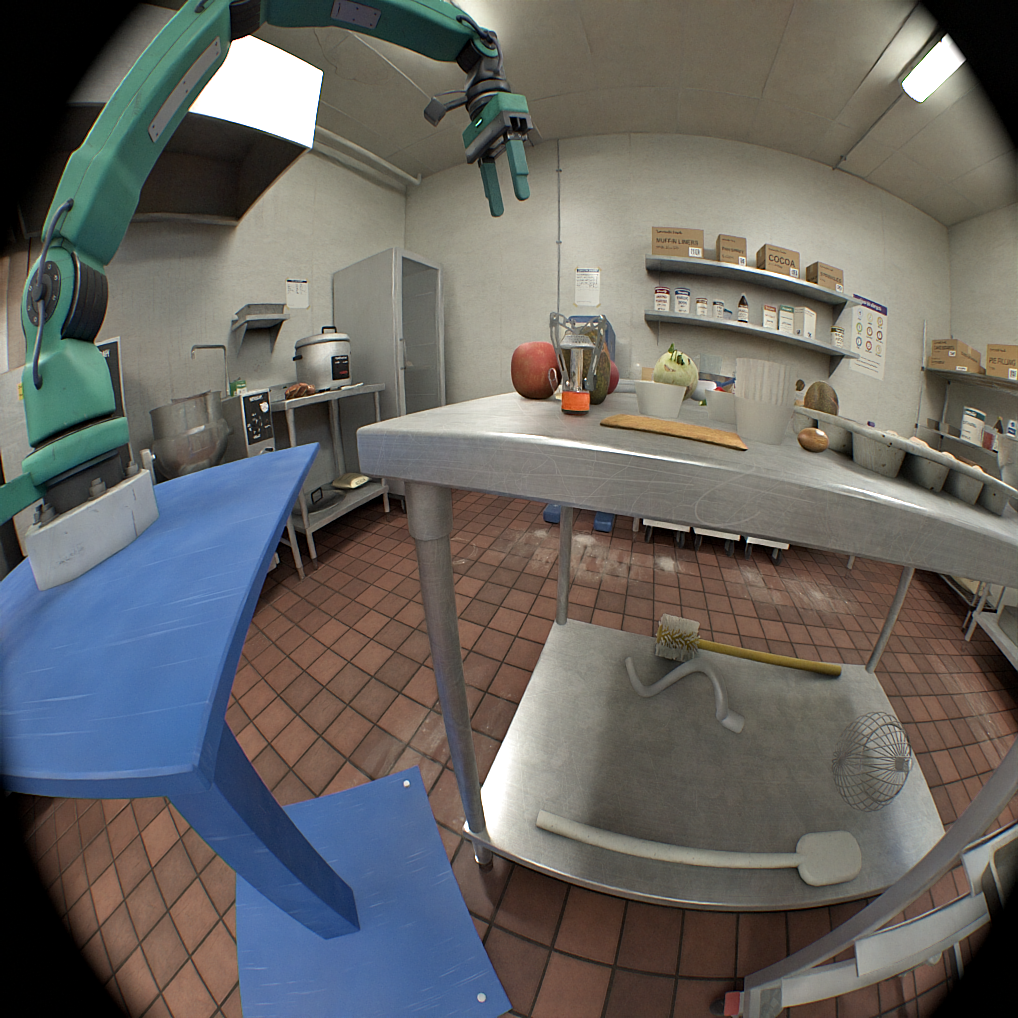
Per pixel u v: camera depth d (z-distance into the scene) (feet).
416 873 1.926
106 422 0.415
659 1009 1.017
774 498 0.558
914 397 4.929
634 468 0.657
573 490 0.720
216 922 0.949
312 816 2.119
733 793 1.792
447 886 1.874
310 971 1.016
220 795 0.748
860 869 0.910
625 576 6.022
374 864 1.914
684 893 1.295
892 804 1.123
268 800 1.119
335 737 2.971
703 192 6.082
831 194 4.500
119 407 1.918
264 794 1.103
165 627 0.305
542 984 1.288
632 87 4.487
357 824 2.183
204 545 0.541
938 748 1.595
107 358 1.604
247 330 5.205
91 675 0.168
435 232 8.986
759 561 6.306
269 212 4.793
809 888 1.013
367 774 2.687
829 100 2.434
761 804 1.651
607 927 1.624
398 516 8.387
